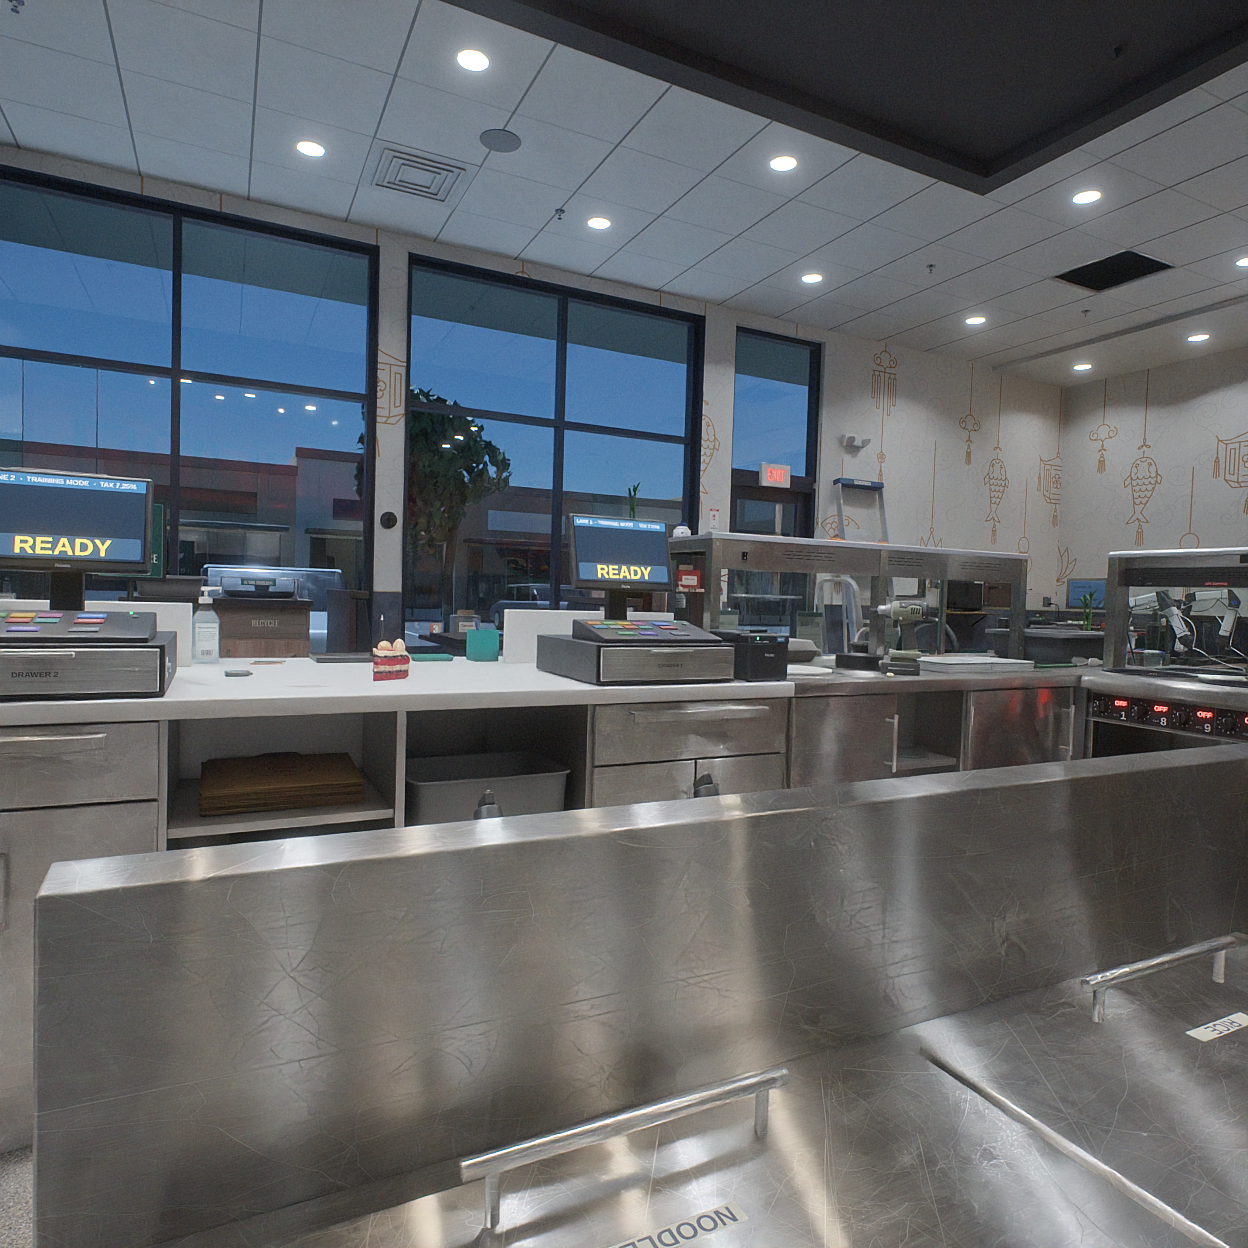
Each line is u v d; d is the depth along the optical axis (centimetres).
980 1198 52.1
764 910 68.4
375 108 422.5
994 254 575.0
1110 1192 53.0
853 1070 66.0
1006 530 866.4
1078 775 86.9
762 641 218.9
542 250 591.6
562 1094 60.6
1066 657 329.3
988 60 323.7
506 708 254.3
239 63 389.3
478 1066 57.6
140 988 47.9
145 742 154.0
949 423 821.3
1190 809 96.2
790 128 429.0
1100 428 862.7
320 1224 50.6
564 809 210.4
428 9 349.2
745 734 216.6
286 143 458.6
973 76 333.7
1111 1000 79.1
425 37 366.9
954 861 78.5
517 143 450.3
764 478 723.5
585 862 60.6
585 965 61.0
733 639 223.4
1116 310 675.3
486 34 363.7
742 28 309.8
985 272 606.5
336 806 179.6
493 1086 58.1
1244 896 102.5
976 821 79.6
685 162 465.8
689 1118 59.2
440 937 55.9
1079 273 663.0
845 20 303.9
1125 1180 54.3
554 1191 51.6
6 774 144.5
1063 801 85.5
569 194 507.3
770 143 443.7
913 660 255.2
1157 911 94.1
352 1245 46.9
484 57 379.0
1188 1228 50.6
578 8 300.6
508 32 362.0
